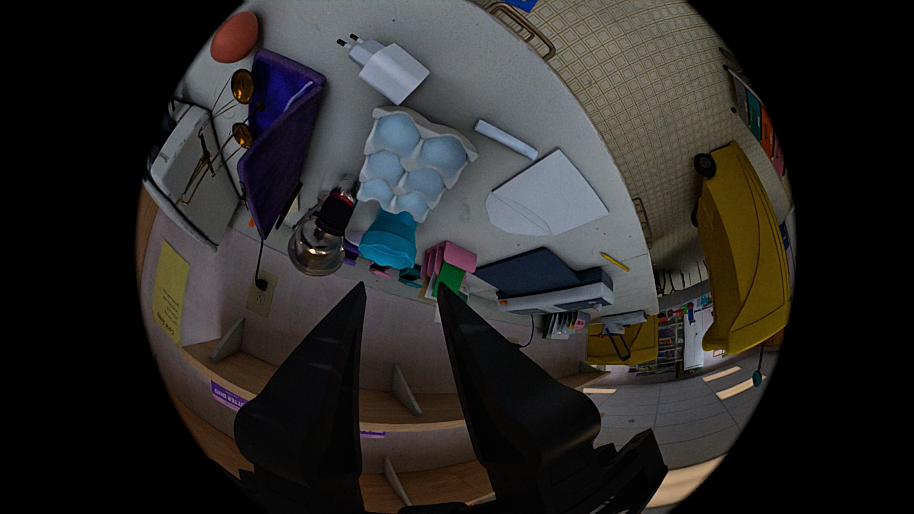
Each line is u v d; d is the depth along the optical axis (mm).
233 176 247
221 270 292
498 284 578
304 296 467
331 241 301
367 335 556
